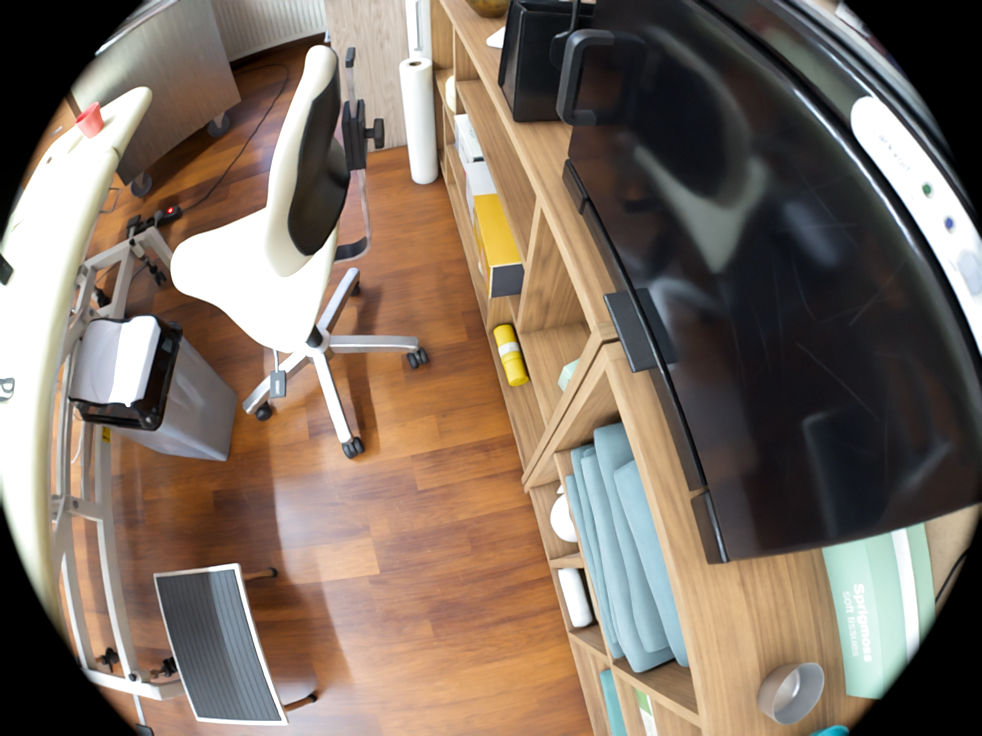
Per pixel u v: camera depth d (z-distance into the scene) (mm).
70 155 839
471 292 1403
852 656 290
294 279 745
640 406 420
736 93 196
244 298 763
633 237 381
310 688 922
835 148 144
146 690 663
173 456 1151
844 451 182
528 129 574
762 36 154
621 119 336
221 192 1584
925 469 124
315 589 1041
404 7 1104
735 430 288
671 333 356
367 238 826
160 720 778
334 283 1404
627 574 547
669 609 474
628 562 546
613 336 448
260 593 1020
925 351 122
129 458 1133
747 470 278
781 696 296
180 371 909
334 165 654
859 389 168
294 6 1784
